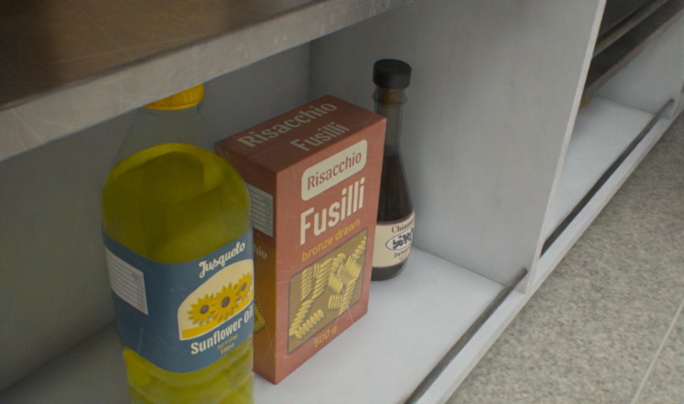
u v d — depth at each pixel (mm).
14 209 516
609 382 797
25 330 566
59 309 587
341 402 602
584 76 623
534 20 611
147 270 433
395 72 623
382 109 730
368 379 626
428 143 721
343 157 551
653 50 1119
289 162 505
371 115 580
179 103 399
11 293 541
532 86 639
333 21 282
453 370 647
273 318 567
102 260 607
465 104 681
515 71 641
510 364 802
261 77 693
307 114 568
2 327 546
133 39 220
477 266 761
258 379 611
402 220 698
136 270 439
